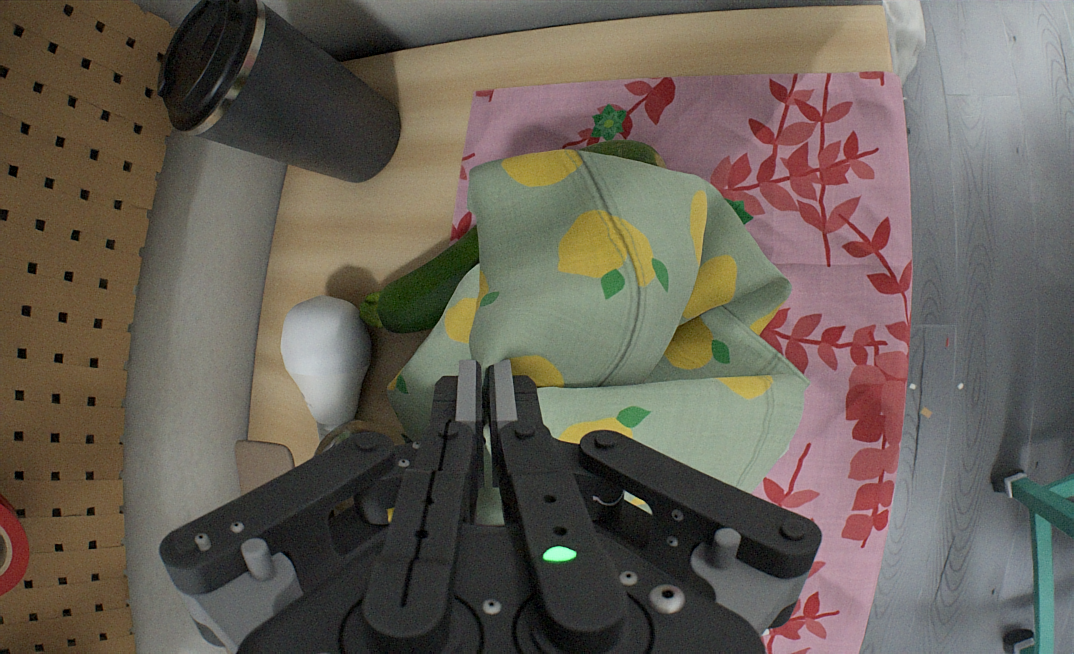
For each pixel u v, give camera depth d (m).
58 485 0.208
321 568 0.091
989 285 0.916
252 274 0.393
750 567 0.088
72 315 0.238
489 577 0.079
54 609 0.177
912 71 1.086
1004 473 0.789
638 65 0.323
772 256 0.265
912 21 0.961
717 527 0.093
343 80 0.323
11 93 0.200
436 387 0.150
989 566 0.748
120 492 0.248
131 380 0.286
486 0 0.366
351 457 0.106
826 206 0.260
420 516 0.085
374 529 0.107
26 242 0.212
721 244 0.253
